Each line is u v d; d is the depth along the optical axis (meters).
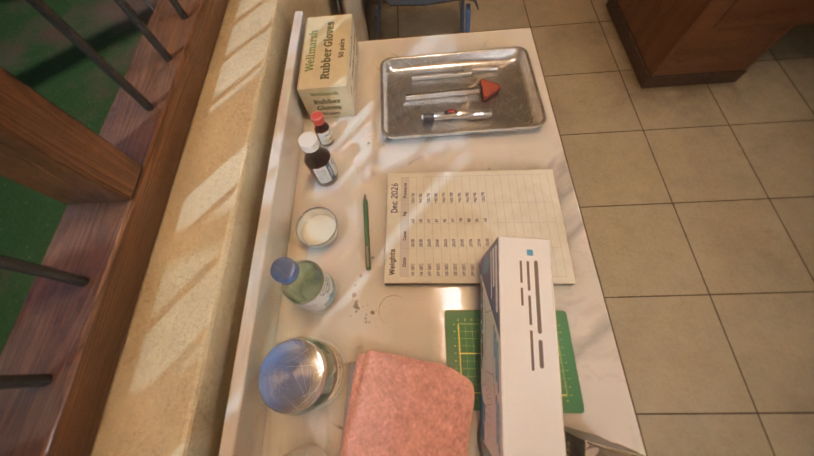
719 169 1.458
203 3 0.580
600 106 1.648
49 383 0.332
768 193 1.396
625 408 0.423
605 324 0.466
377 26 1.430
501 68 0.678
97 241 0.396
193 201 0.474
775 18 1.339
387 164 0.605
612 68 1.743
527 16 1.958
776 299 1.226
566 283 0.479
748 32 1.401
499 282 0.365
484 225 0.524
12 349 0.349
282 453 0.432
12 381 0.301
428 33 1.964
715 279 1.271
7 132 0.292
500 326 0.349
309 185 0.599
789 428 1.067
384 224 0.555
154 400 0.369
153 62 0.522
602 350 0.453
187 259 0.437
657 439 1.082
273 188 0.508
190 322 0.402
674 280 1.281
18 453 0.308
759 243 1.314
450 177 0.565
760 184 1.415
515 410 0.322
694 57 1.513
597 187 1.468
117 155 0.397
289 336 0.493
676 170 1.473
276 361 0.384
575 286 0.490
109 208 0.414
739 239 1.326
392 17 2.049
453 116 0.621
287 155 0.565
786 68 1.655
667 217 1.387
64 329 0.354
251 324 0.425
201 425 0.375
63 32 0.364
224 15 0.646
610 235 1.374
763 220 1.350
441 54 0.677
